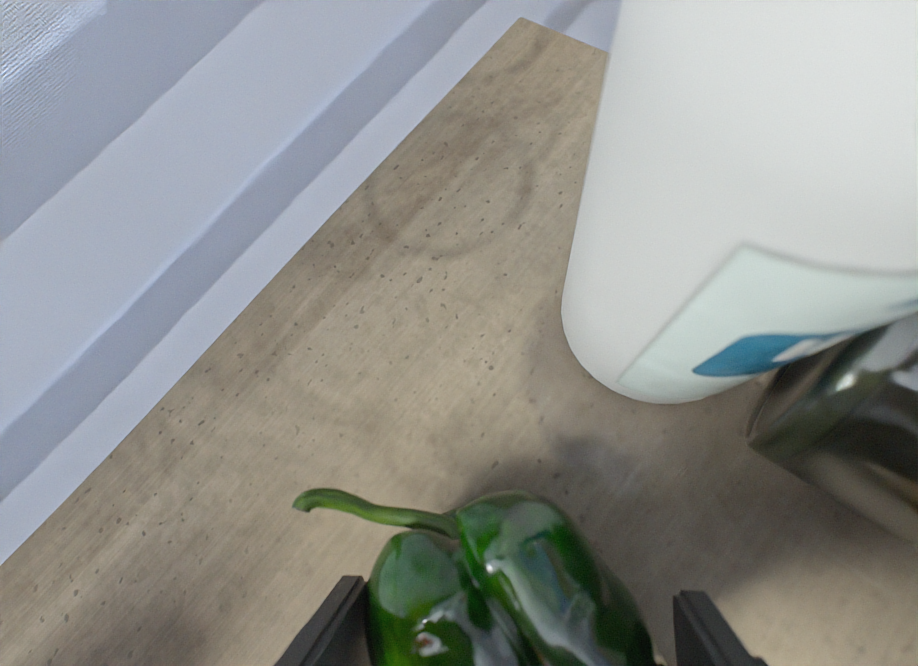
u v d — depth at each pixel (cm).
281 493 16.8
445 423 16.6
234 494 17.1
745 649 8.5
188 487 17.6
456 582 9.6
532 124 20.3
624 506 14.7
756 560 13.6
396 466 16.4
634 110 6.1
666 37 5.1
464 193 19.7
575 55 21.1
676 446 15.0
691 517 14.3
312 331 18.8
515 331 17.3
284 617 15.4
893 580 13.0
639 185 6.8
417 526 12.3
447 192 19.9
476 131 20.7
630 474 15.0
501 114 20.7
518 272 18.0
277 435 17.6
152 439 18.5
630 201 7.3
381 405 17.3
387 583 10.2
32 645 16.7
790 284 6.1
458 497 15.7
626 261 8.5
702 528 14.1
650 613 13.6
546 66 21.2
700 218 6.1
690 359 9.9
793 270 5.8
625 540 14.4
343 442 17.1
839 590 13.1
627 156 6.8
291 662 8.7
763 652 12.9
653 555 14.1
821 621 12.9
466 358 17.3
